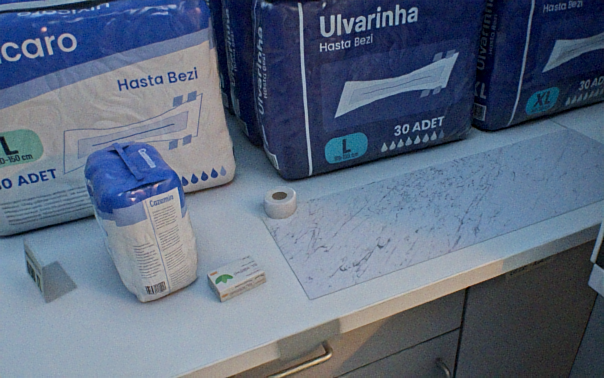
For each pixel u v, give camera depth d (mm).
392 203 720
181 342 524
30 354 520
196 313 557
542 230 652
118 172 527
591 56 885
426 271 597
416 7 709
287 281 593
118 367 501
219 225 697
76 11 609
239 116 873
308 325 534
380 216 694
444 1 721
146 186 511
